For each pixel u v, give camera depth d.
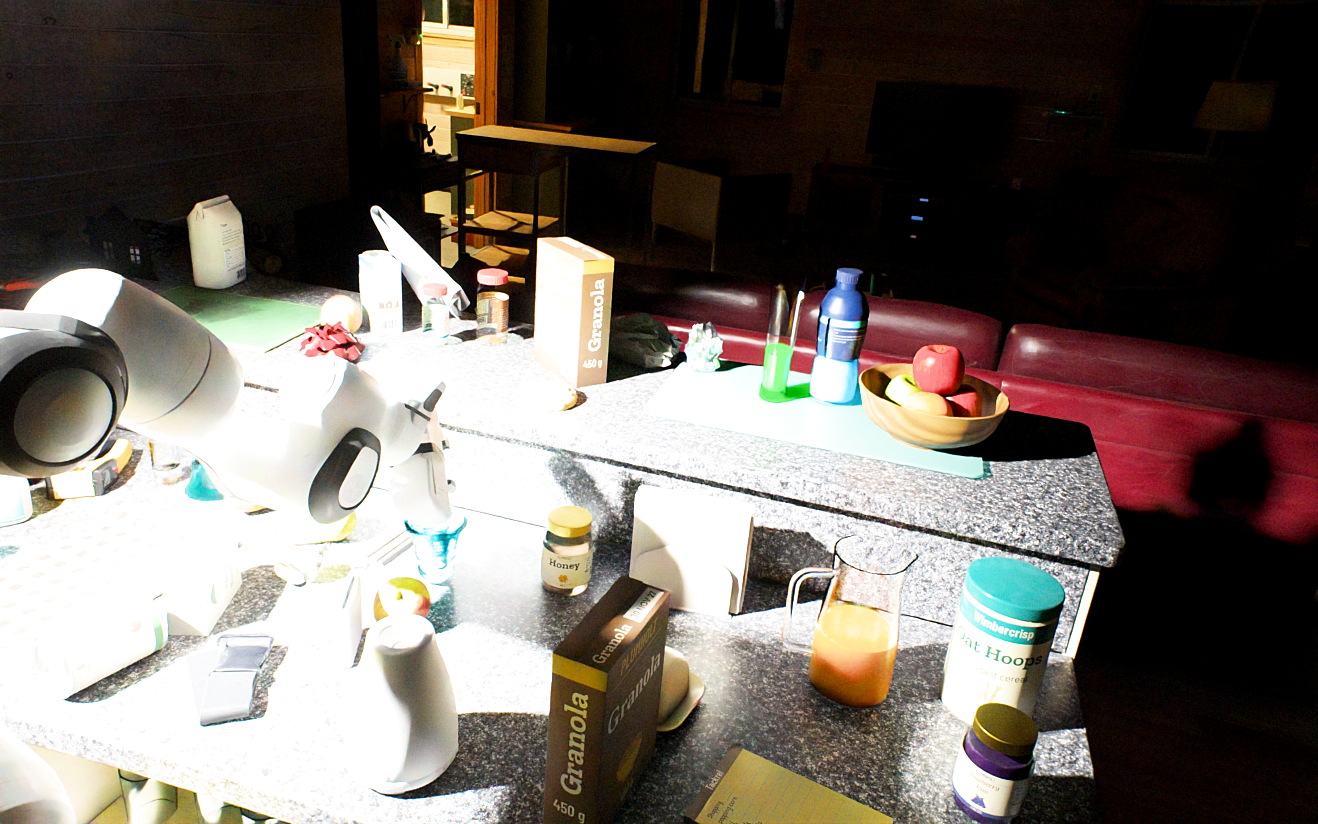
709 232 6.390
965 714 1.176
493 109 6.478
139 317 0.771
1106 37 7.190
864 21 7.644
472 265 3.653
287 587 1.330
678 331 2.861
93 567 1.333
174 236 3.652
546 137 5.396
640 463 1.400
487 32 6.311
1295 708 2.742
